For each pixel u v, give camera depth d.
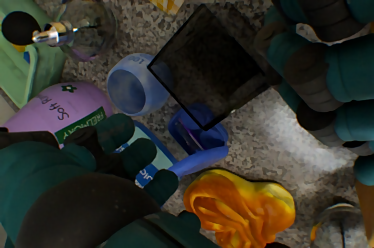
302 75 0.061
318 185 0.272
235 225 0.299
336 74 0.055
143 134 0.336
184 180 0.368
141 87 0.315
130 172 0.107
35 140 0.052
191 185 0.321
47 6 0.330
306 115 0.079
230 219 0.294
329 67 0.056
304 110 0.080
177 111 0.314
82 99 0.313
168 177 0.115
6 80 0.360
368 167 0.090
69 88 0.315
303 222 0.306
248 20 0.225
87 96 0.323
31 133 0.053
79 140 0.087
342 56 0.053
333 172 0.256
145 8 0.266
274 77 0.099
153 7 0.261
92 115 0.316
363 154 0.087
